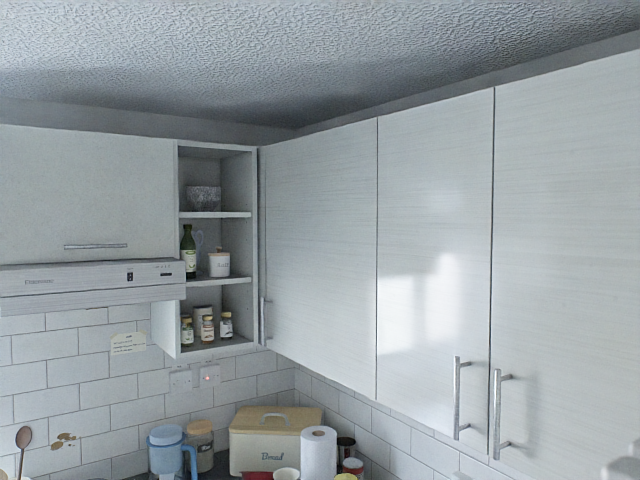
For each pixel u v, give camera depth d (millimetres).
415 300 1098
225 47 1104
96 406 1743
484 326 943
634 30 1005
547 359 836
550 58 1159
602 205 753
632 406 725
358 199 1261
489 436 941
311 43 1079
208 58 1181
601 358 761
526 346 869
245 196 1763
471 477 1382
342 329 1336
